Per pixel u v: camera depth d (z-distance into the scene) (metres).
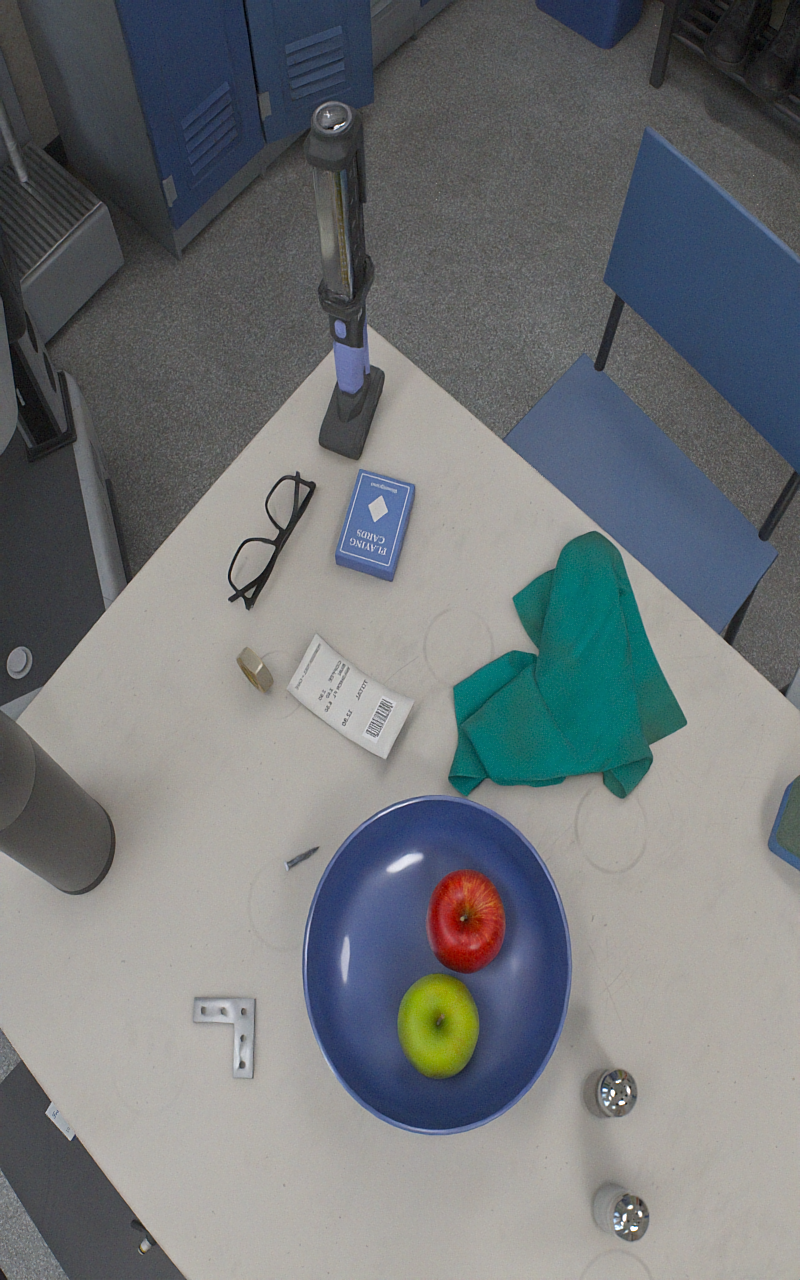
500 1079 0.765
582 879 0.846
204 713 0.905
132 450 1.881
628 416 1.359
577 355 1.957
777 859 0.850
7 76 1.805
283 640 0.932
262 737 0.896
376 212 2.107
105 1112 0.773
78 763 0.887
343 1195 0.751
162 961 0.821
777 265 1.030
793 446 1.145
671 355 1.959
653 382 1.933
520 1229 0.740
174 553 0.968
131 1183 0.752
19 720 0.903
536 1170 0.757
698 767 0.883
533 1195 0.750
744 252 1.058
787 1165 0.752
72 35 1.713
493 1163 0.760
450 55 2.314
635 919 0.833
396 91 2.262
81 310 2.018
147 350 1.973
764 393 1.141
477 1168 0.759
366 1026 0.793
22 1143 1.009
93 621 1.455
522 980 0.804
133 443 1.887
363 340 0.924
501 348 1.964
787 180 2.160
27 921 0.832
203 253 2.070
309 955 0.760
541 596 0.943
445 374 1.940
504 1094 0.743
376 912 0.830
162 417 1.909
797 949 0.819
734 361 1.155
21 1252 1.348
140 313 2.010
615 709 0.886
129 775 0.883
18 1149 1.006
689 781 0.878
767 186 2.150
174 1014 0.804
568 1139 0.766
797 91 2.278
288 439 1.016
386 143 2.191
